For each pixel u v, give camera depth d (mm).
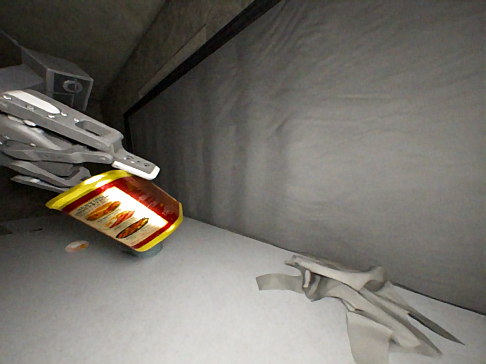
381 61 299
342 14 320
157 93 812
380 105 310
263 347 213
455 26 241
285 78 410
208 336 229
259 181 517
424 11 258
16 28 891
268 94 451
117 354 207
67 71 162
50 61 154
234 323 248
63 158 114
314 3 343
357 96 329
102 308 278
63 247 508
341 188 375
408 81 280
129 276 363
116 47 1035
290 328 239
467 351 206
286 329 237
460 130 249
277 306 278
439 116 263
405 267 316
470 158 246
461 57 241
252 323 247
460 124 249
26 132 100
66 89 173
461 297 271
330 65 345
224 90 550
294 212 445
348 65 328
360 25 307
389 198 320
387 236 330
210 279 349
